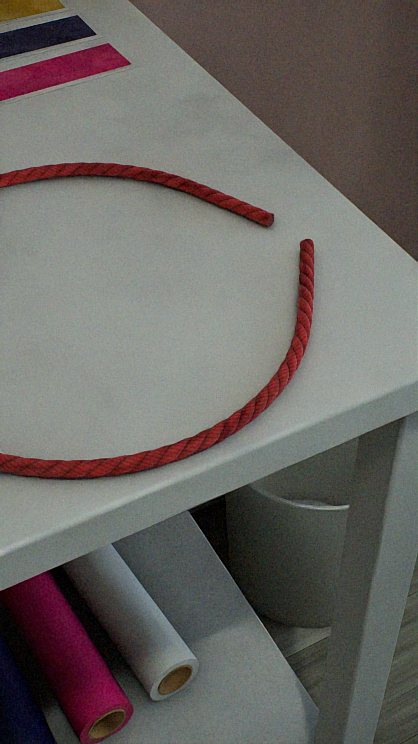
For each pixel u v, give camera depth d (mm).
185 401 538
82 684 988
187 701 1036
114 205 666
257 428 524
